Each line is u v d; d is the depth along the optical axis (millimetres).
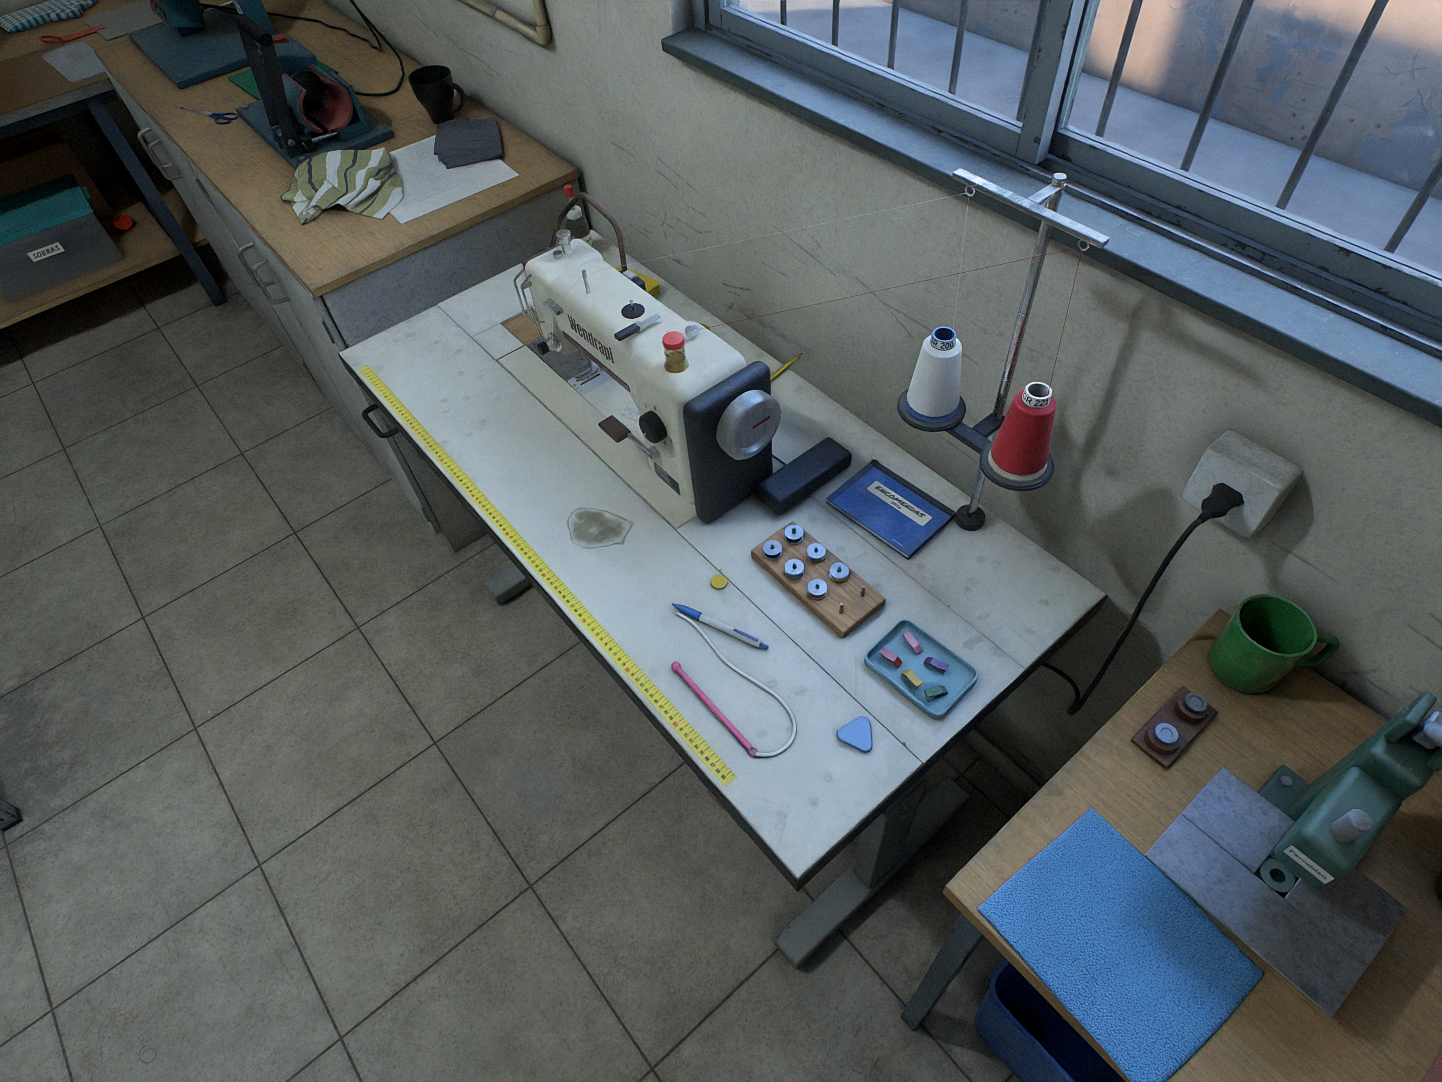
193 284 3019
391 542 2226
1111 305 950
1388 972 788
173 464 2457
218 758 1872
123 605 2150
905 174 1081
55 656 2066
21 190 2747
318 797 1802
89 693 1996
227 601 2139
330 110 1843
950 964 1090
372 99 1997
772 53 1239
